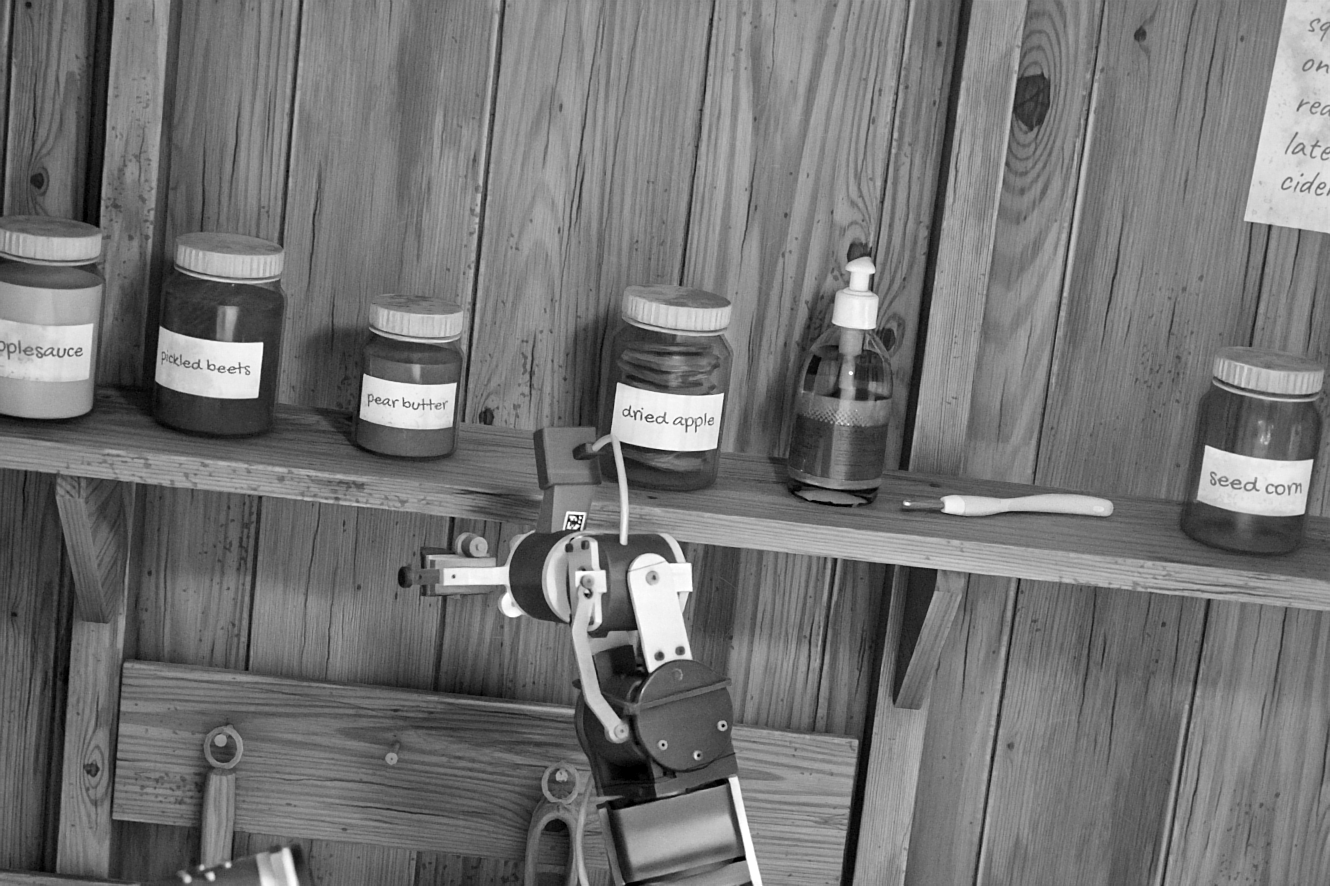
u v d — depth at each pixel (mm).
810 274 2193
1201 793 2291
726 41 2151
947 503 2048
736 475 2094
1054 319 2202
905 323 2202
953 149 2108
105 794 2223
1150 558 2006
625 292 2030
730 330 2203
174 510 2235
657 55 2153
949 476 2159
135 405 2094
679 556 1762
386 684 2269
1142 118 2165
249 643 2267
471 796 2209
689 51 2153
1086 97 2162
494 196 2178
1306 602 2006
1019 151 2171
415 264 2190
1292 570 2017
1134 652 2264
